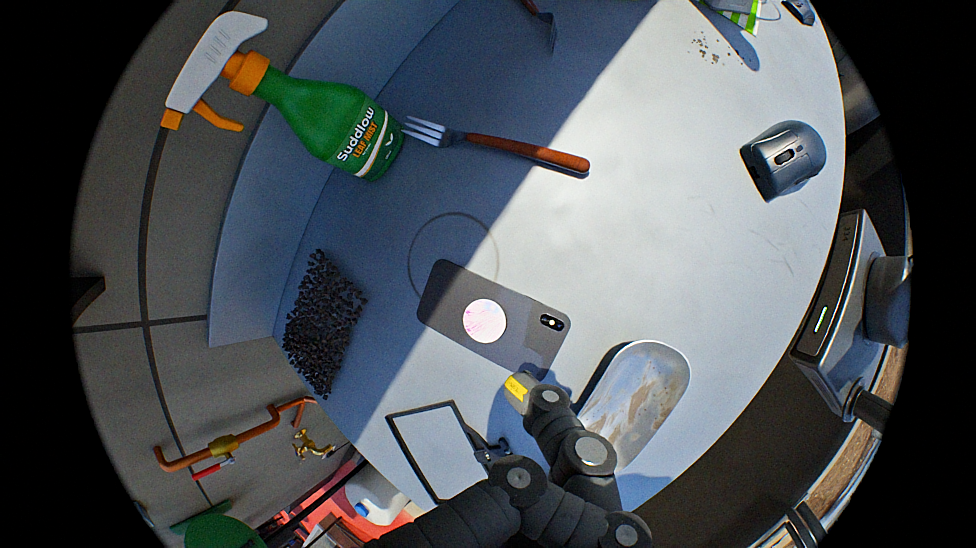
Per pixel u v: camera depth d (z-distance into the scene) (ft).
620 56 0.579
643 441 0.523
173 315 0.556
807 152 0.306
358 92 0.555
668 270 0.577
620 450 0.573
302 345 0.926
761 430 1.893
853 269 0.427
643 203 0.592
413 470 0.812
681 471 0.543
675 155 0.556
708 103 0.504
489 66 0.712
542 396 0.345
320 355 0.925
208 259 0.651
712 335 0.536
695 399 0.546
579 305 0.651
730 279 0.518
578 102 0.632
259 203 0.717
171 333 0.561
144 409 0.393
